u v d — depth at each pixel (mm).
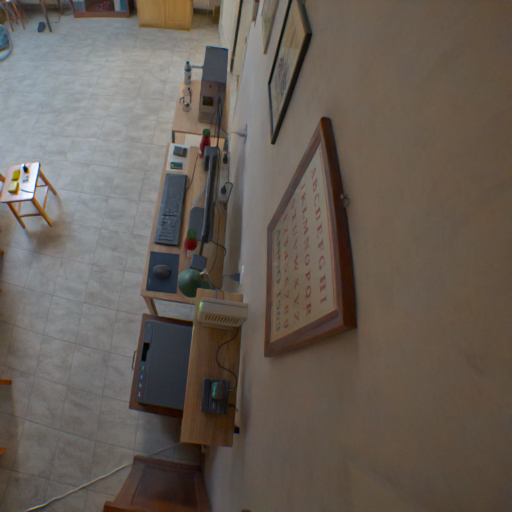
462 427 198
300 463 447
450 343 211
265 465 620
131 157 2882
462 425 198
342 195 425
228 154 1958
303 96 704
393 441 256
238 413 1020
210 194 1515
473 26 224
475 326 195
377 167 354
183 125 2123
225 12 3355
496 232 188
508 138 189
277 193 901
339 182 462
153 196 2700
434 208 244
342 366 381
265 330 771
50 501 1648
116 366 2071
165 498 1230
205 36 3845
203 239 1397
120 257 2441
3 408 1868
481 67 212
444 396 211
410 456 236
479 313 193
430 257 243
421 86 272
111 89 3309
